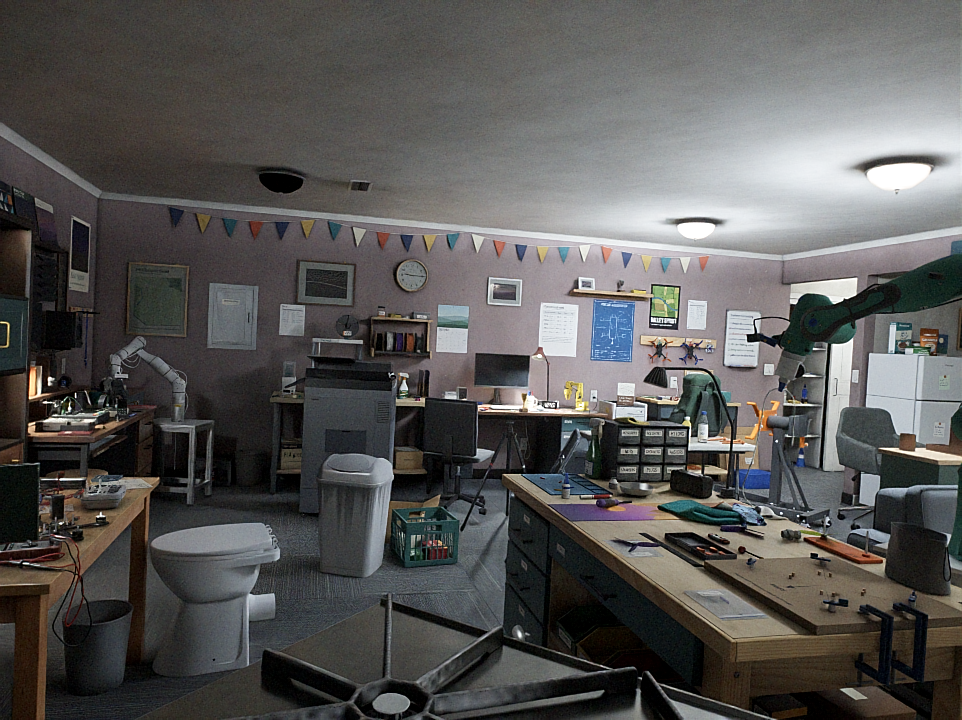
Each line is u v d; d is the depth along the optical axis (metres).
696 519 1.939
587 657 1.813
